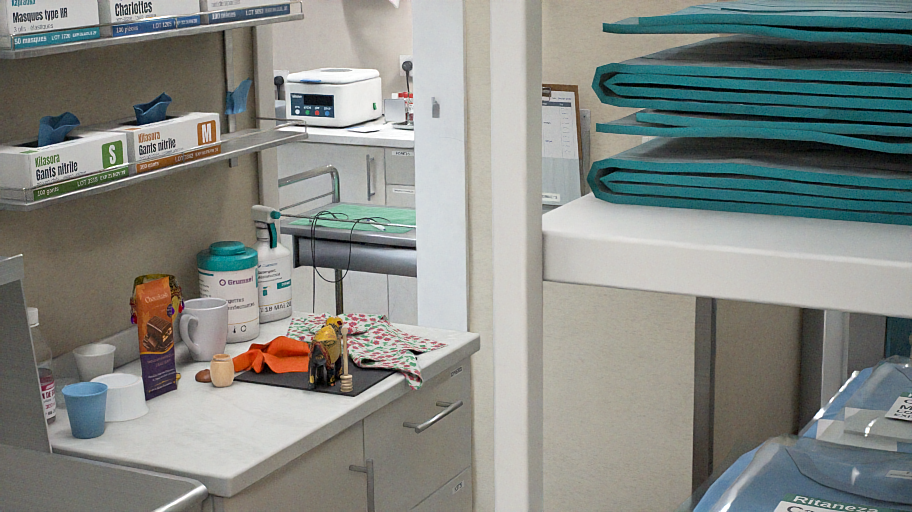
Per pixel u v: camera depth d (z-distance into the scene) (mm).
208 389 2663
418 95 4026
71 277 2683
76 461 2332
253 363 2738
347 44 6166
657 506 3981
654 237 800
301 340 2901
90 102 2688
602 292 3927
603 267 809
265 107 3147
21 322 2335
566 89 3794
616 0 3753
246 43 3092
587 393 4005
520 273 804
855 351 4584
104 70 2714
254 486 2357
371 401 2620
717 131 853
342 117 5788
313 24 6217
